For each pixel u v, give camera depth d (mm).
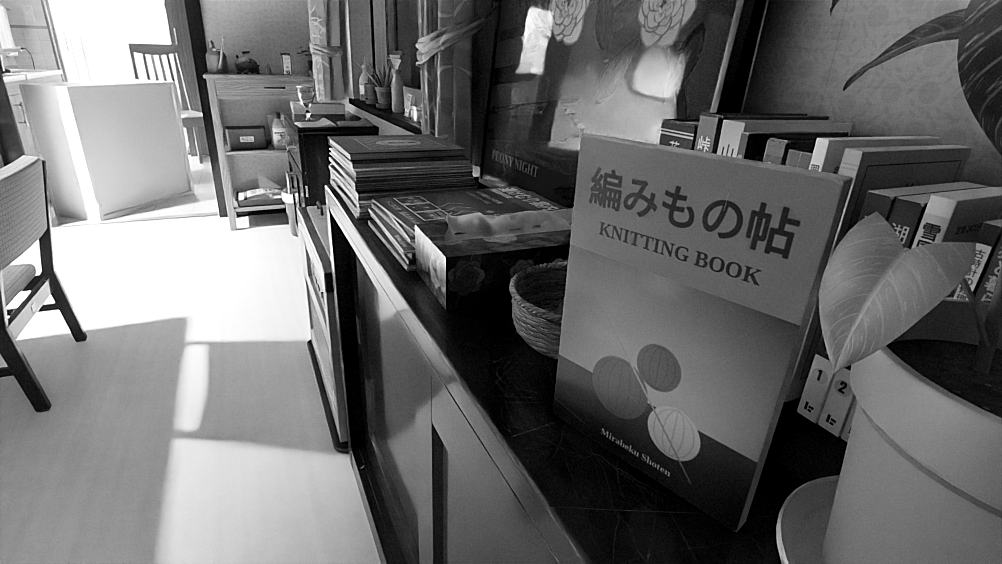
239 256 2647
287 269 2517
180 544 1098
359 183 843
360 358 1176
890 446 220
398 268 666
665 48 639
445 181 902
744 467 292
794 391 430
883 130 488
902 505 217
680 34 616
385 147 927
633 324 326
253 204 3021
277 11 2963
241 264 2550
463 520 552
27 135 3016
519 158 985
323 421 1493
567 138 839
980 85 192
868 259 207
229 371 1702
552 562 325
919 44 219
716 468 305
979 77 192
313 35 2610
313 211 1645
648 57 666
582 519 311
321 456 1363
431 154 927
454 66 1065
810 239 239
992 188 345
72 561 1046
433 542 652
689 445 316
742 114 491
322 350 1597
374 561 1086
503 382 441
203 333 1920
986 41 188
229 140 2876
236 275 2424
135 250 2663
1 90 2608
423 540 700
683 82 616
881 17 475
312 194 2153
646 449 342
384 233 768
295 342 1891
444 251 555
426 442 611
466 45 1055
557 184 873
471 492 481
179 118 3531
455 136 1101
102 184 3070
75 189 3024
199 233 2947
